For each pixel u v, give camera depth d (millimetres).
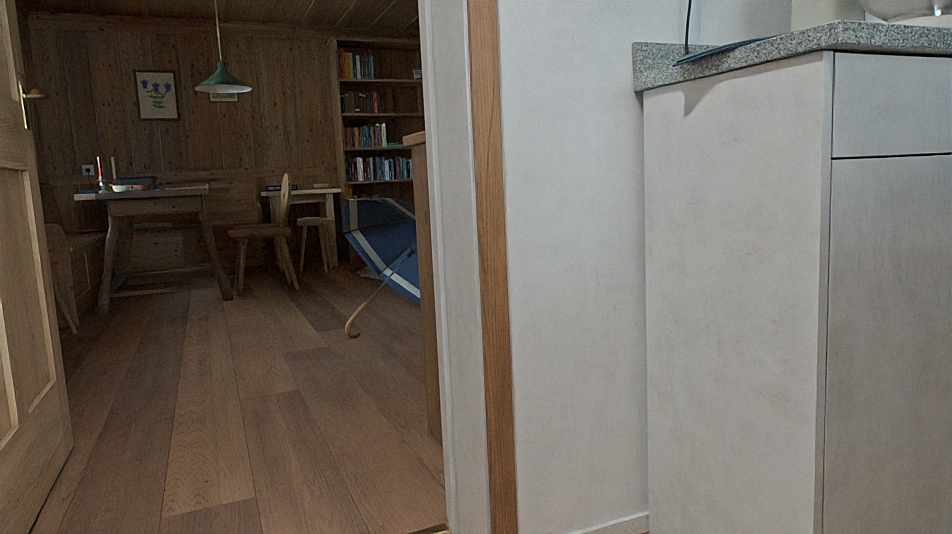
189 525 1426
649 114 1182
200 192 4089
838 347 914
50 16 5258
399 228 3512
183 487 1613
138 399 2326
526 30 1110
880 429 968
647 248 1224
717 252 1056
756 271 984
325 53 6163
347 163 6083
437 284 1276
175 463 1759
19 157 1632
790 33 879
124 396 2369
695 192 1090
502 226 1115
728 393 1062
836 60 856
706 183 1064
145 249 5331
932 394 1010
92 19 5375
